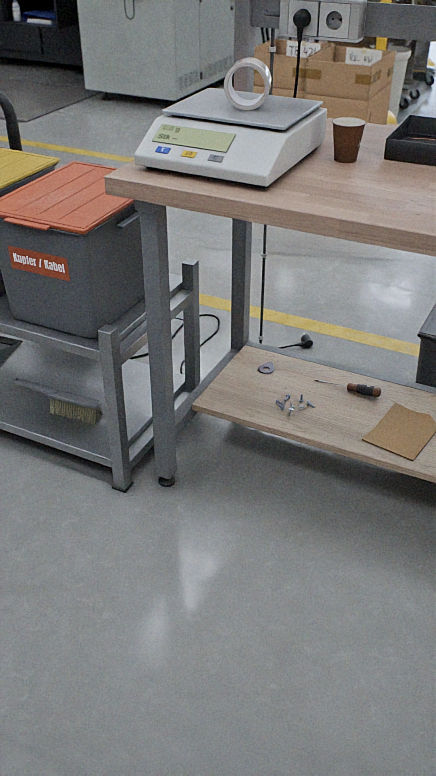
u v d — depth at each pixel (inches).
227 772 55.36
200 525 76.19
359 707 59.64
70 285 69.86
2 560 72.36
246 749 56.80
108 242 69.88
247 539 74.59
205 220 142.32
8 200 70.97
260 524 76.30
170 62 198.44
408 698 60.28
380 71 158.46
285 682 61.48
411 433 75.62
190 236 136.13
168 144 60.18
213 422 90.37
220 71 222.42
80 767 55.68
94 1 199.28
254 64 59.57
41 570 71.32
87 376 91.53
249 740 57.39
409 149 62.22
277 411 78.98
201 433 88.61
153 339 70.65
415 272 123.89
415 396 81.20
